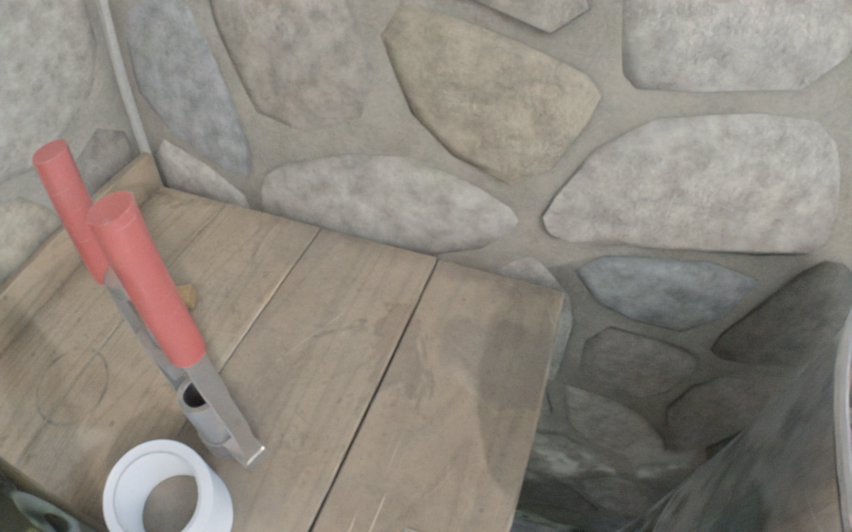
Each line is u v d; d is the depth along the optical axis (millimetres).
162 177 680
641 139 400
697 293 488
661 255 482
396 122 484
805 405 240
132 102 583
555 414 755
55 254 494
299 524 348
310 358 466
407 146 500
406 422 422
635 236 466
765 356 516
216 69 504
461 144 468
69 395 407
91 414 396
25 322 460
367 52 438
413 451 402
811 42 279
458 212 529
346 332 491
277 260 560
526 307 522
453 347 482
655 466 773
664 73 352
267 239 586
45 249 477
